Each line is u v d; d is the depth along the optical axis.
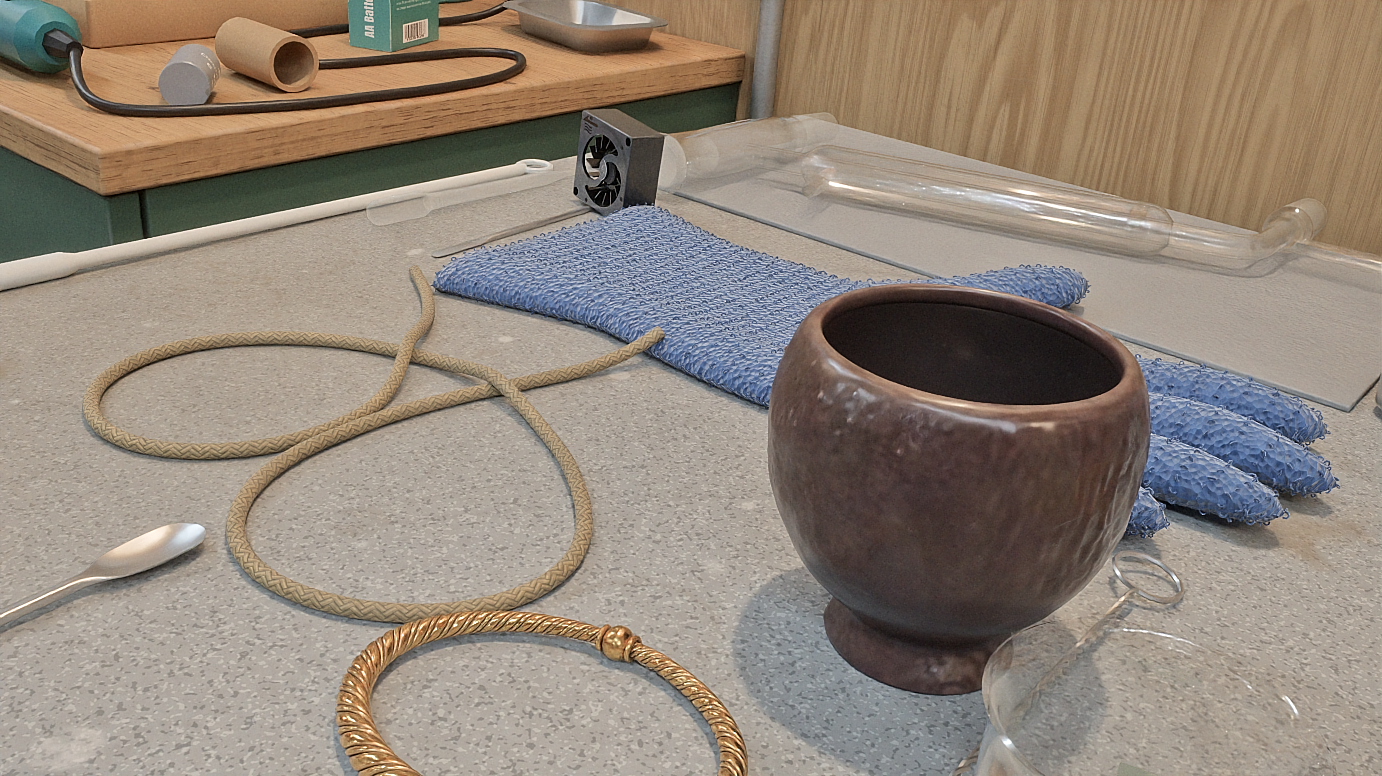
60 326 0.472
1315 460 0.413
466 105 0.761
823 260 0.605
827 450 0.282
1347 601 0.368
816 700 0.309
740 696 0.308
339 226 0.597
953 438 0.267
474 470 0.398
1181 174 0.771
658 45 0.945
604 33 0.893
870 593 0.291
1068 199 0.724
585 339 0.498
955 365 0.347
